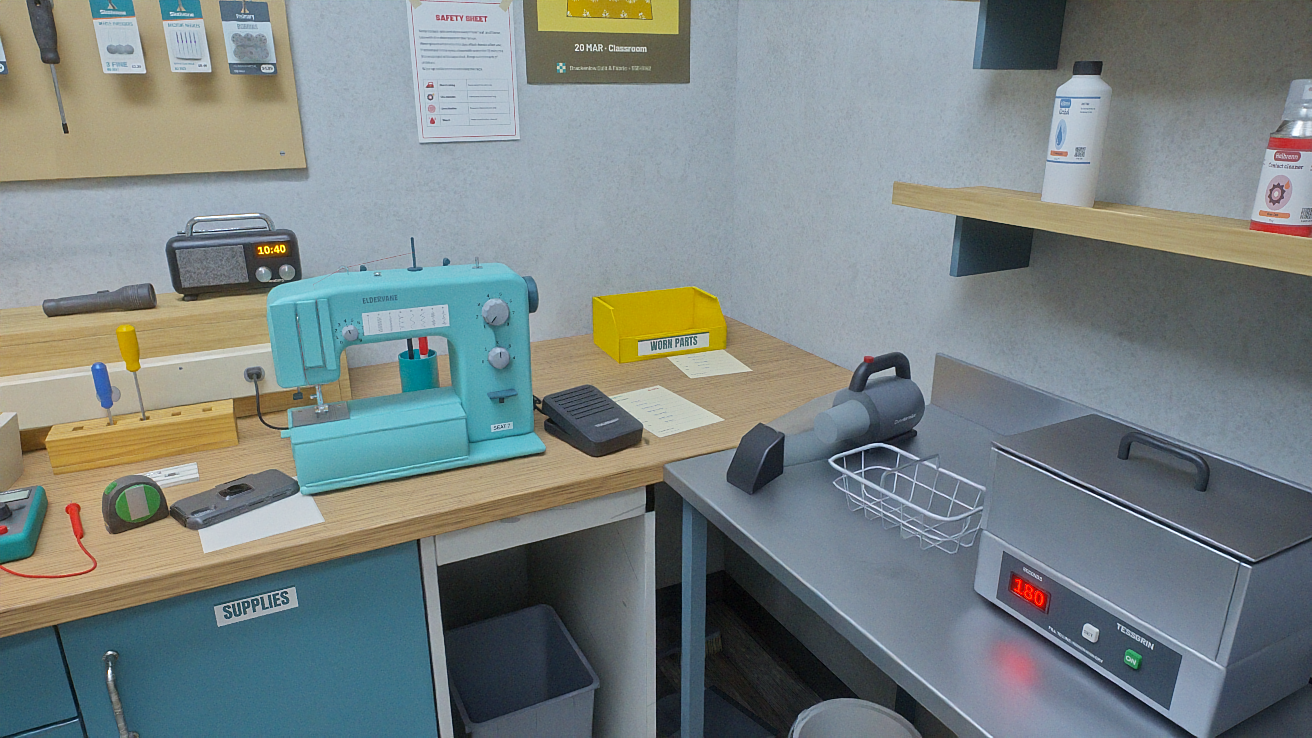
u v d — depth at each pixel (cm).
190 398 142.7
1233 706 74.4
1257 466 107.0
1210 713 73.4
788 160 186.0
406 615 122.9
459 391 133.9
